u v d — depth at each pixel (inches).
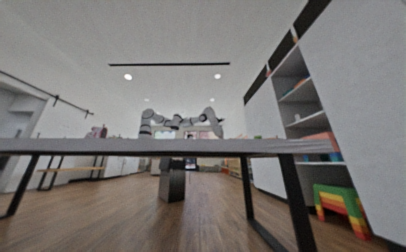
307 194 55.42
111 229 39.93
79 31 101.36
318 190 49.47
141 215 50.76
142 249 30.85
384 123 30.46
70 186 109.94
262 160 87.84
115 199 72.43
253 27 97.21
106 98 178.93
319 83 46.78
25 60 94.83
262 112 88.00
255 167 98.47
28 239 34.41
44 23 95.74
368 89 33.33
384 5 30.51
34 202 65.77
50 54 110.89
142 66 137.49
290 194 25.26
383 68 30.65
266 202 69.38
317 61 47.58
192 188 106.06
